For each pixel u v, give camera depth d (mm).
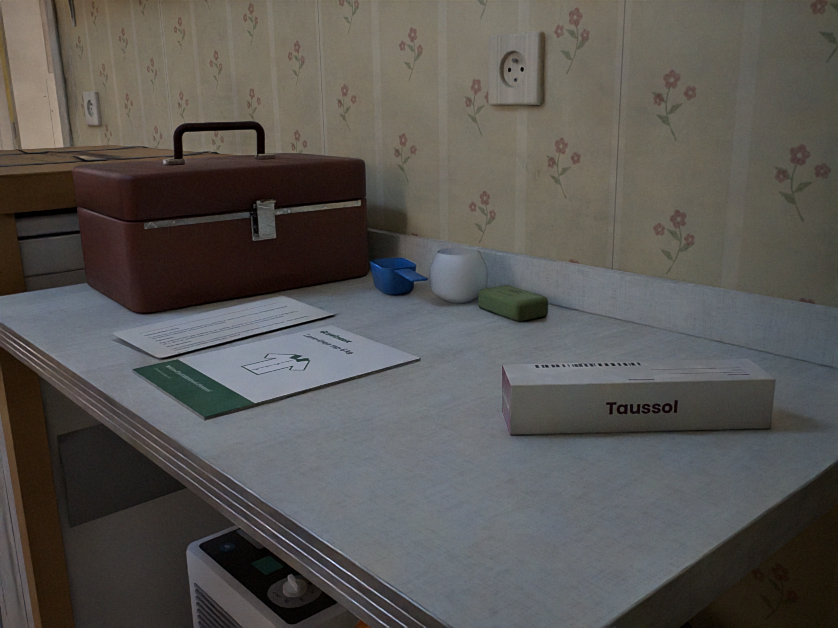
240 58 1357
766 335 730
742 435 558
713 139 750
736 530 437
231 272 955
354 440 561
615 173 838
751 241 741
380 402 631
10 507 1217
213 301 950
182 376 690
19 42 2683
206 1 1408
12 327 864
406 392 651
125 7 1661
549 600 379
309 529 446
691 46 750
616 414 561
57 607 1187
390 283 961
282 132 1302
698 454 530
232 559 1162
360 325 847
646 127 801
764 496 474
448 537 435
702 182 766
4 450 1176
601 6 814
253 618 1057
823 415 590
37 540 1148
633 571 401
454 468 516
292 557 462
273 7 1256
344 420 597
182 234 909
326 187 1010
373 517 457
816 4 662
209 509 1335
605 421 562
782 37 687
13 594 1319
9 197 1035
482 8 934
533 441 554
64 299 984
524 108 914
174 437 572
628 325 829
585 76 844
